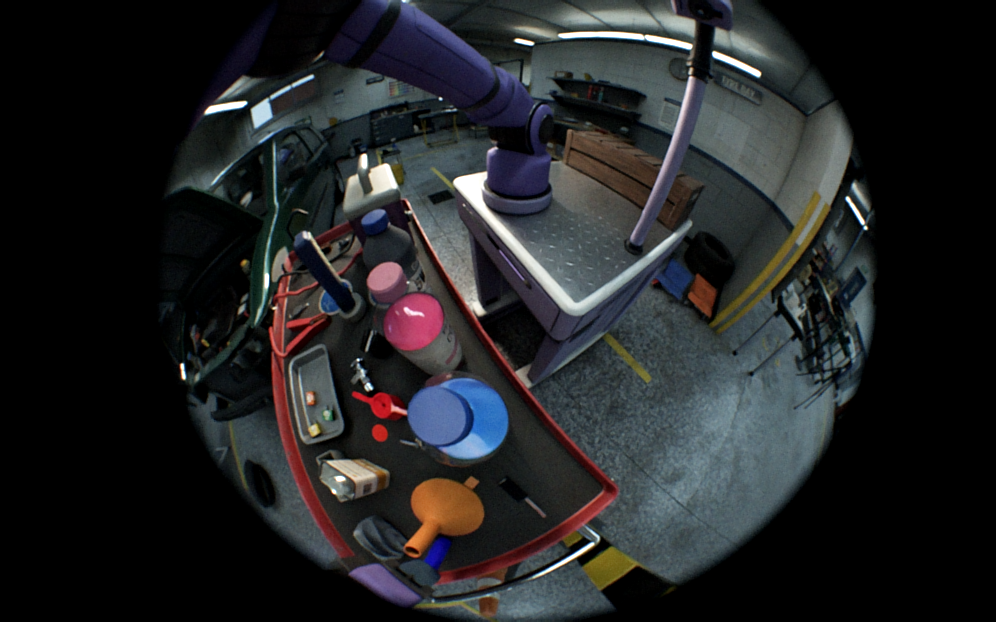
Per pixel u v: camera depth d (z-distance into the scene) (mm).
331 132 3519
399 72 125
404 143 4616
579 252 408
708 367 1037
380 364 309
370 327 358
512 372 299
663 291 1558
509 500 173
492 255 531
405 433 233
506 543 108
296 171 780
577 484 191
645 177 518
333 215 2121
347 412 229
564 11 2071
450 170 3007
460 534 111
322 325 324
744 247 1412
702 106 1166
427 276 464
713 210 1653
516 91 262
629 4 1126
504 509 160
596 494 173
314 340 305
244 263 472
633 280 416
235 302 366
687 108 189
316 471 114
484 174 650
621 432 827
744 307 957
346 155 4195
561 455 231
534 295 402
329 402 227
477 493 178
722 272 1426
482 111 262
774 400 590
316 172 1307
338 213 2151
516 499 169
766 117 574
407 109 4656
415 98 4557
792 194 538
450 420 87
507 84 238
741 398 771
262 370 405
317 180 1318
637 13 1325
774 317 733
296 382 217
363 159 353
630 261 401
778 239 679
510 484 188
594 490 179
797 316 530
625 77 1678
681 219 525
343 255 491
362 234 369
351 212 322
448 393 97
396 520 107
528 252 399
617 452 743
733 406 752
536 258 389
